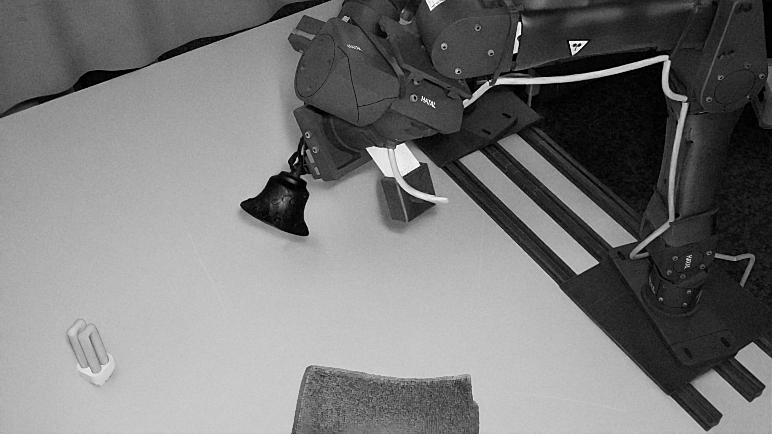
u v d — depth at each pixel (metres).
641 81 2.863
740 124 2.722
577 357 1.091
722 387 1.062
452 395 1.042
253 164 1.321
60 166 1.320
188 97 1.426
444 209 1.259
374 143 0.813
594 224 1.238
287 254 1.203
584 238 1.196
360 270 1.184
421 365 1.083
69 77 1.432
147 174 1.308
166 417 1.037
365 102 0.729
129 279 1.175
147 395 1.057
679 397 1.043
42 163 1.324
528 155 1.333
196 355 1.094
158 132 1.370
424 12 0.737
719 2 0.748
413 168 0.825
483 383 1.066
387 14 0.942
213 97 1.425
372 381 1.056
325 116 0.832
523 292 1.158
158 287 1.166
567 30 0.732
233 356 1.093
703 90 0.797
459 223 1.240
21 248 1.212
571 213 1.224
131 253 1.206
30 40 1.355
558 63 2.703
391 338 1.110
